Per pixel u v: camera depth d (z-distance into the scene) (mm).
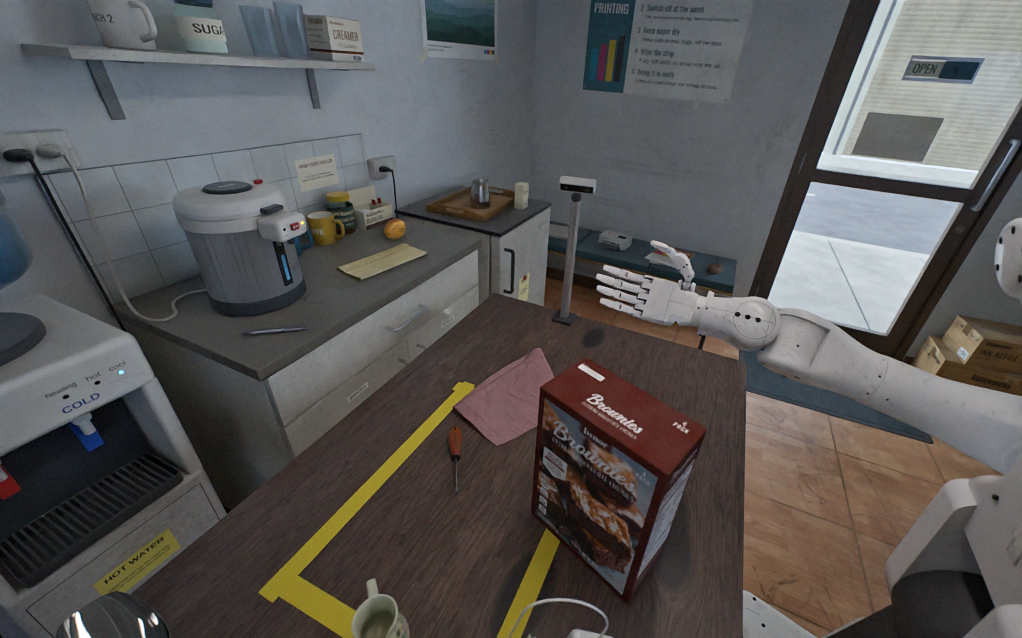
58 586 724
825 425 1980
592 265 2962
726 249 2544
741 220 2438
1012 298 2091
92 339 708
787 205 2322
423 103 1748
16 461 718
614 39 2291
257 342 888
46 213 852
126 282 986
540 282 2038
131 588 835
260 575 593
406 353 1255
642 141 2469
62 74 824
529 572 620
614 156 2572
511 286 1647
